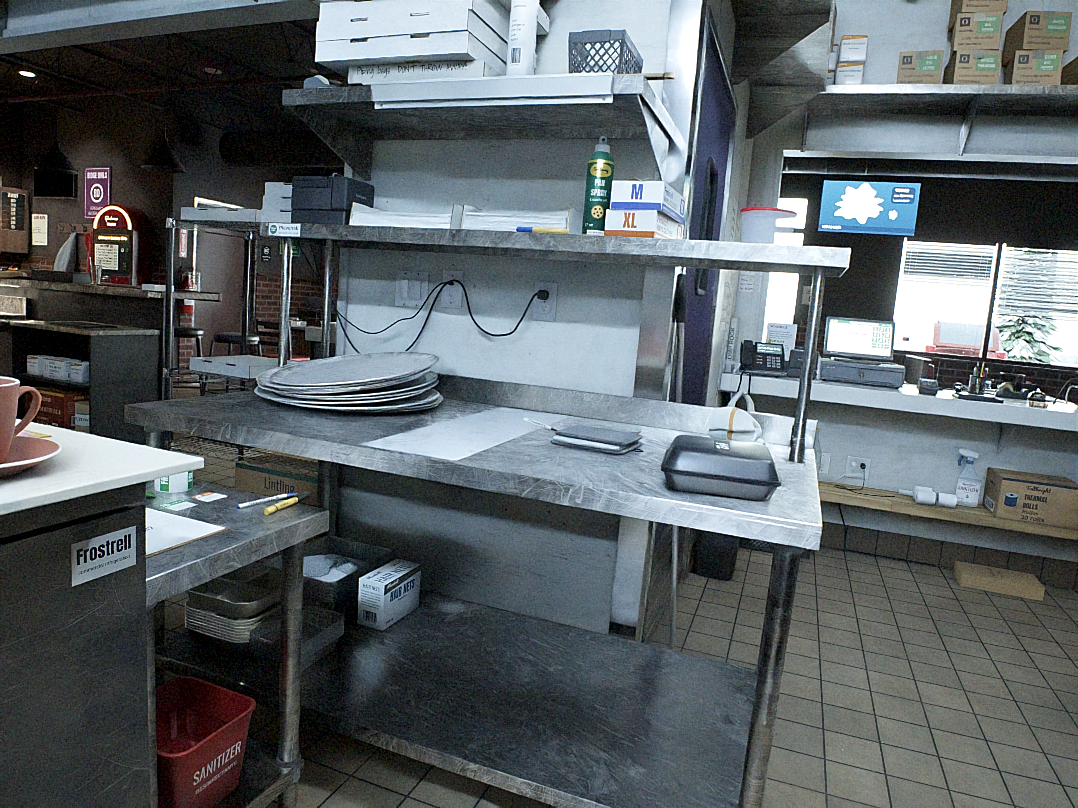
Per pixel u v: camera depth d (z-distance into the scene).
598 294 1.997
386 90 1.705
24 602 0.723
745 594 3.042
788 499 1.246
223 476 4.196
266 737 1.794
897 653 2.571
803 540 1.108
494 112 1.870
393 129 2.152
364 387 1.736
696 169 2.198
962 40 3.106
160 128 7.263
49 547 0.743
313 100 1.806
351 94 1.765
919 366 6.307
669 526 2.592
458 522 2.228
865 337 3.697
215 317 8.145
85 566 0.787
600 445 1.525
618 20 1.903
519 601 2.178
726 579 3.181
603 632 2.089
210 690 1.370
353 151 2.136
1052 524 3.172
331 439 1.430
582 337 2.026
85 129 7.661
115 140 7.510
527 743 1.479
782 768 1.842
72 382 4.479
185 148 7.346
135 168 7.439
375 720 1.513
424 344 2.210
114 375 4.507
